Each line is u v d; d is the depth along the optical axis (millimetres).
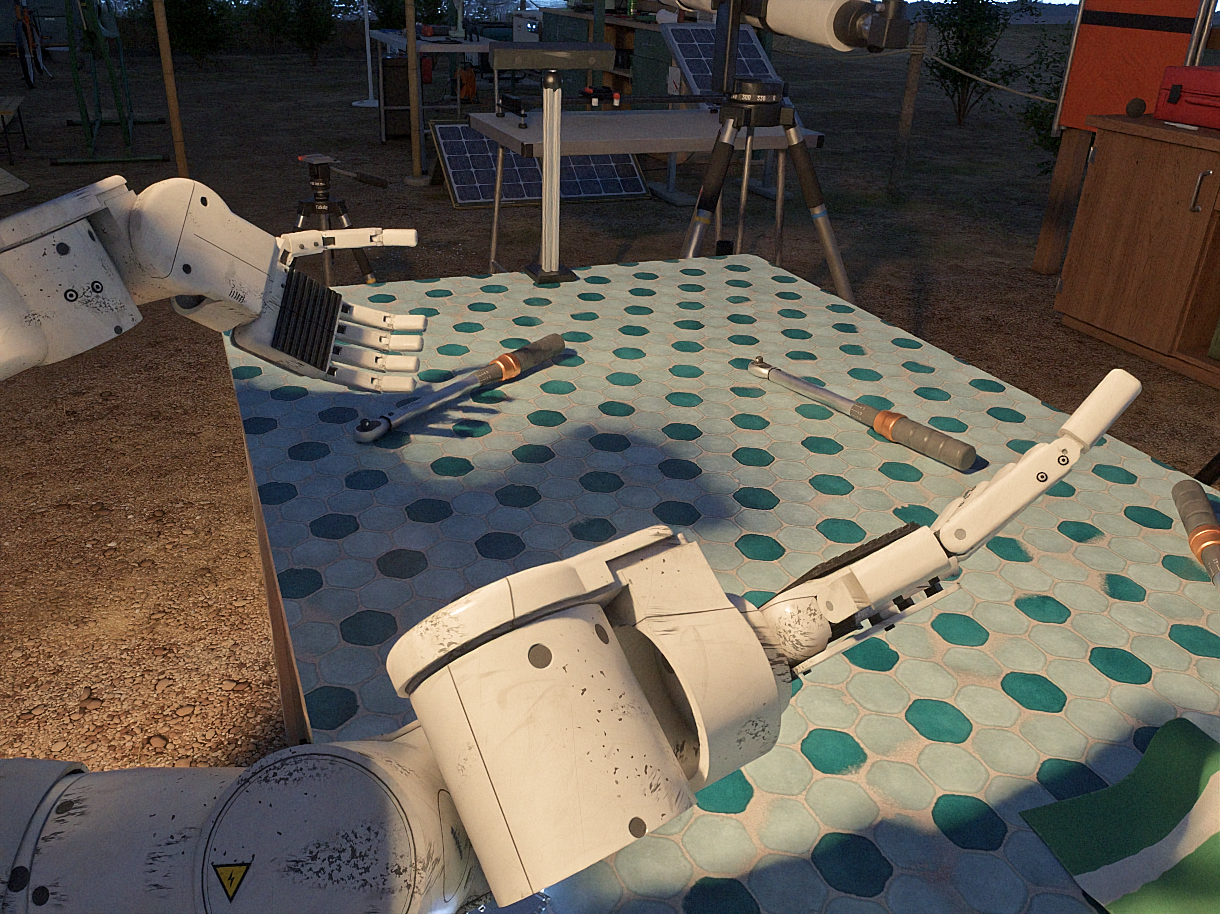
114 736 1650
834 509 862
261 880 311
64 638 1877
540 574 334
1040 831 542
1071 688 656
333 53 12789
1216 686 663
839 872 515
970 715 628
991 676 664
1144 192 3347
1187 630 719
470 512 834
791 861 520
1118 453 986
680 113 3389
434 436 962
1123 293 3481
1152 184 3314
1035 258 4491
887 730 613
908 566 339
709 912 490
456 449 939
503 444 952
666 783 323
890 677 659
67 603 1977
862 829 541
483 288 1396
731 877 509
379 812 313
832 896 501
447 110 8447
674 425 1006
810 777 575
